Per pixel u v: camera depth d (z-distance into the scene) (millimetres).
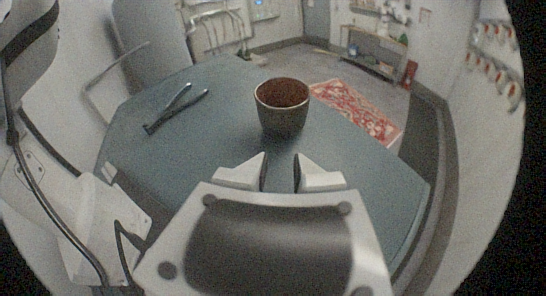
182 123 300
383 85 1781
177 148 243
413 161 695
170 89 462
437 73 828
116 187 128
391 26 1427
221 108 320
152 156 231
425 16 638
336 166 168
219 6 2351
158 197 161
